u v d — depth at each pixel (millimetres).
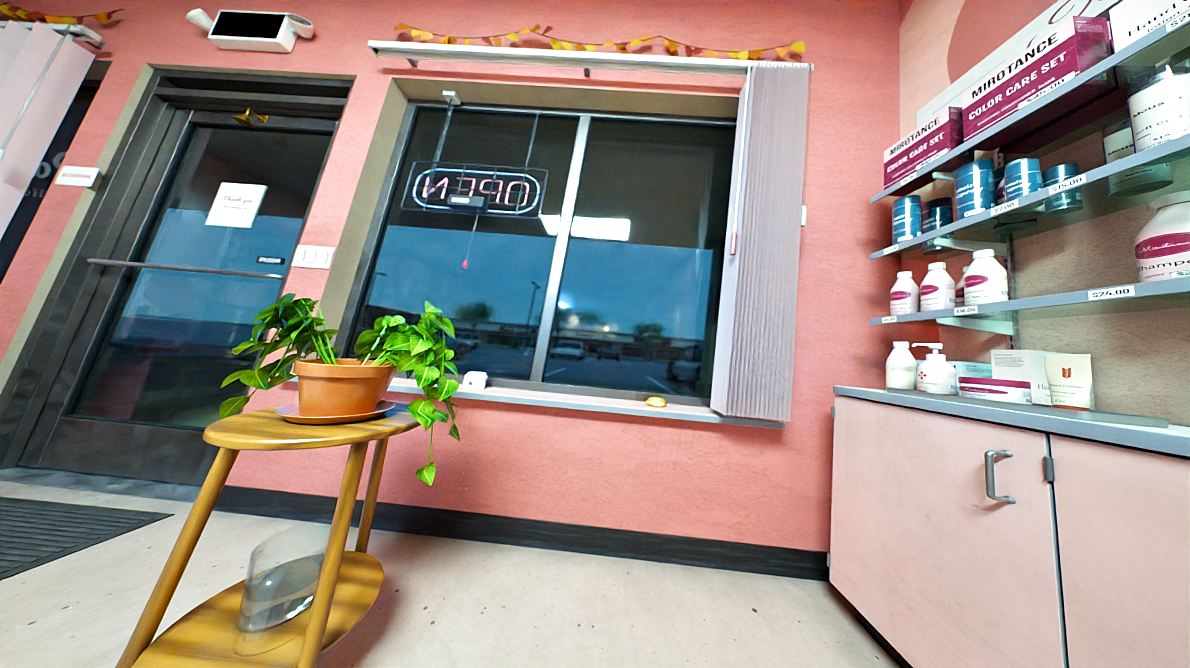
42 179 3689
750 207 926
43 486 965
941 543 531
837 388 809
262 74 1232
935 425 568
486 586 728
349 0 1258
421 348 537
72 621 562
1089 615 368
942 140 743
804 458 920
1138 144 450
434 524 909
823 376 959
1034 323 661
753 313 881
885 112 1113
